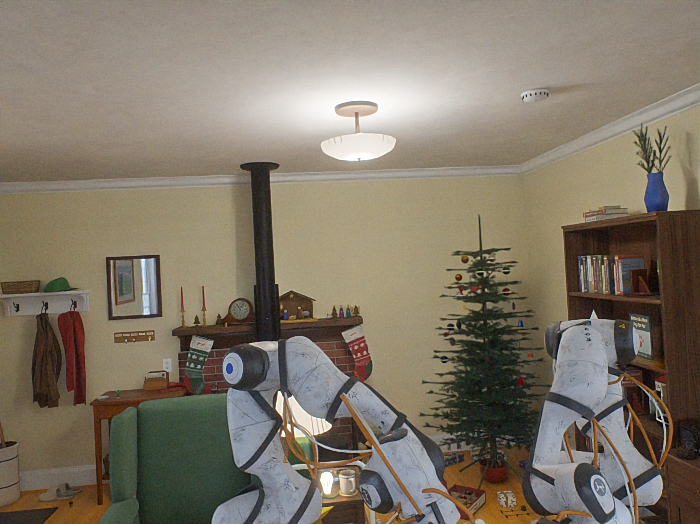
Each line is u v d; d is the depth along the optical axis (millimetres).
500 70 2426
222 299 4738
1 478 4275
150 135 3231
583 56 2307
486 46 2141
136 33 1863
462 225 4982
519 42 2119
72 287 4608
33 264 4578
